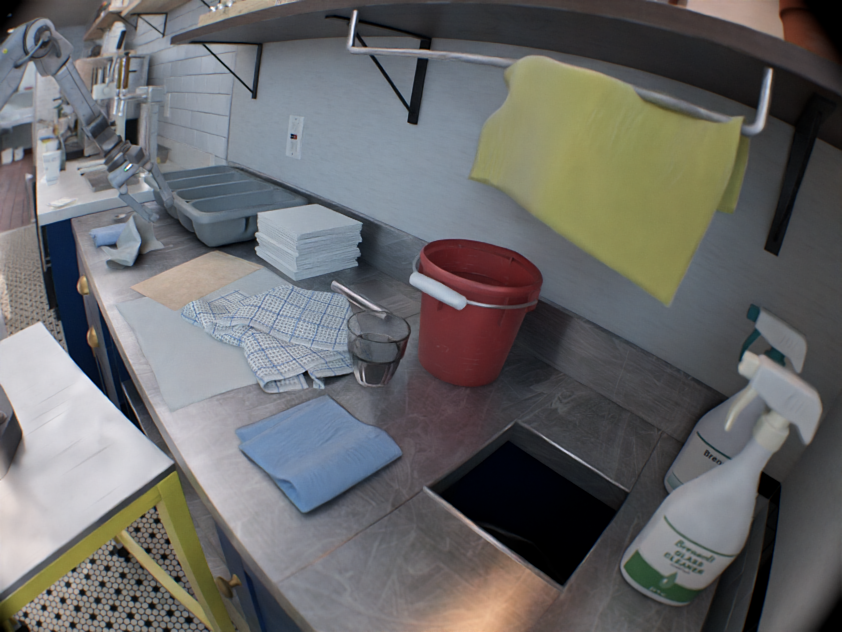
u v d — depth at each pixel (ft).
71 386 1.930
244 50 3.946
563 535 2.689
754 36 0.745
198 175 4.178
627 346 2.107
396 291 2.967
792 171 1.323
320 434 1.704
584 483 1.819
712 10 1.328
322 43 3.127
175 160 5.717
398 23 2.036
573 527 2.618
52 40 1.274
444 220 2.807
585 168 1.164
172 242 3.167
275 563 1.198
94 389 1.965
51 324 6.581
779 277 1.519
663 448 1.934
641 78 1.721
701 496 1.058
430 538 1.386
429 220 2.890
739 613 1.191
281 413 1.773
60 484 1.410
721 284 1.743
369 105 2.972
